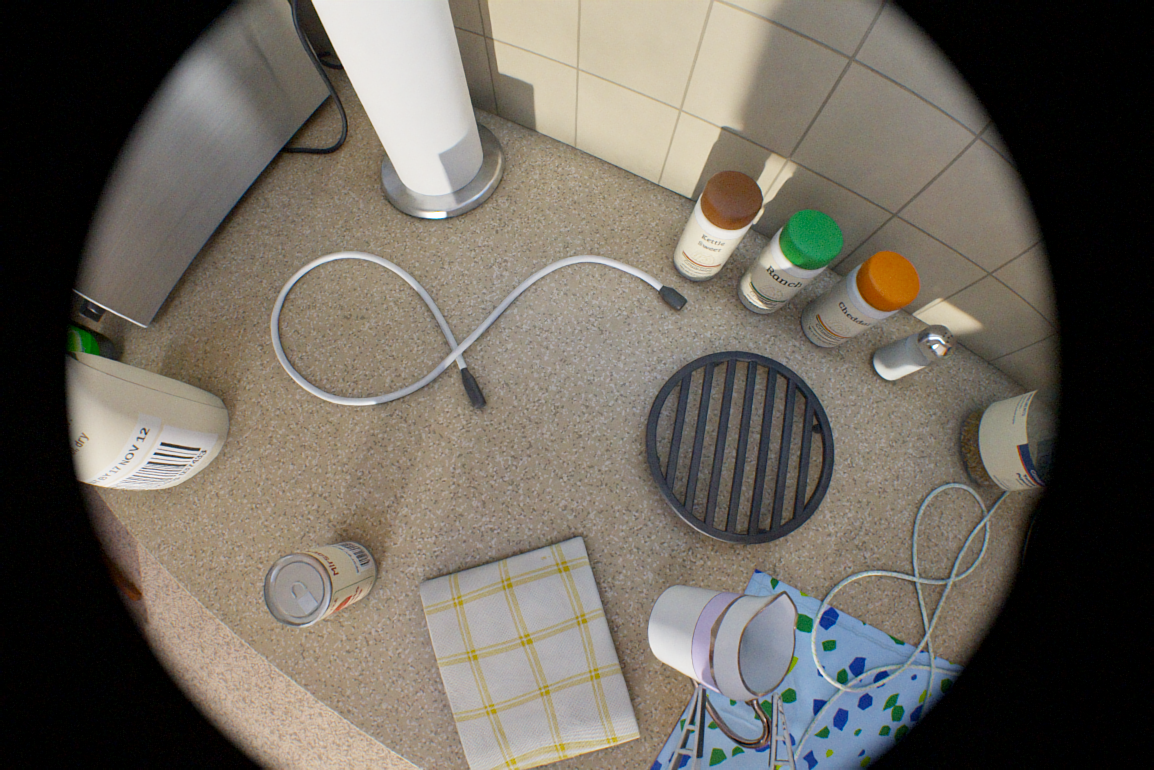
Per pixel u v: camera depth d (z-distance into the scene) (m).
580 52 0.375
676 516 0.393
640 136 0.433
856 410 0.418
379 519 0.392
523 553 0.385
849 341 0.436
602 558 0.384
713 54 0.316
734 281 0.454
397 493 0.398
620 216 0.474
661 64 0.347
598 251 0.463
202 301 0.451
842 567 0.379
